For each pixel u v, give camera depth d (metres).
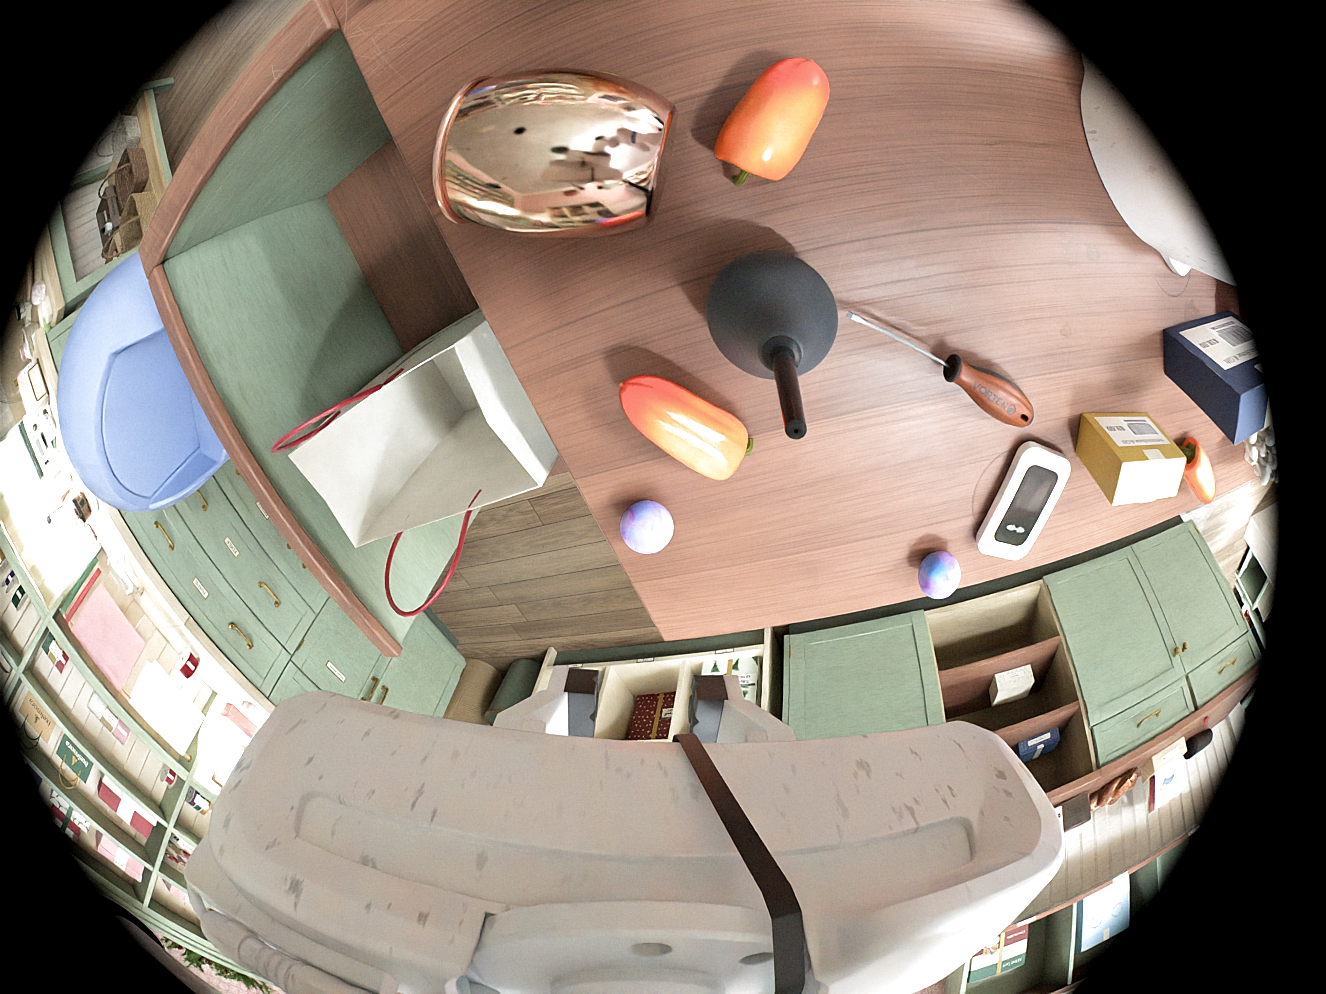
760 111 0.162
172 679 1.224
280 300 0.467
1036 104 0.115
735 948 0.051
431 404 0.655
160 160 0.707
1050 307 0.202
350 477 0.506
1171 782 0.483
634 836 0.083
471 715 2.104
